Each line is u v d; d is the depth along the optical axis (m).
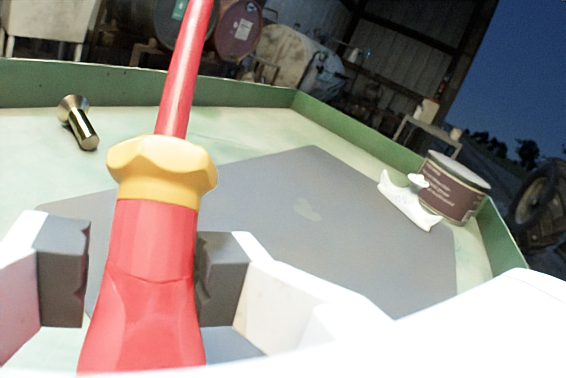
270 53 3.505
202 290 0.058
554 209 2.220
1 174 0.140
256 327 0.056
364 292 0.180
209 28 2.119
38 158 0.170
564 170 2.333
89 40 2.207
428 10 5.715
